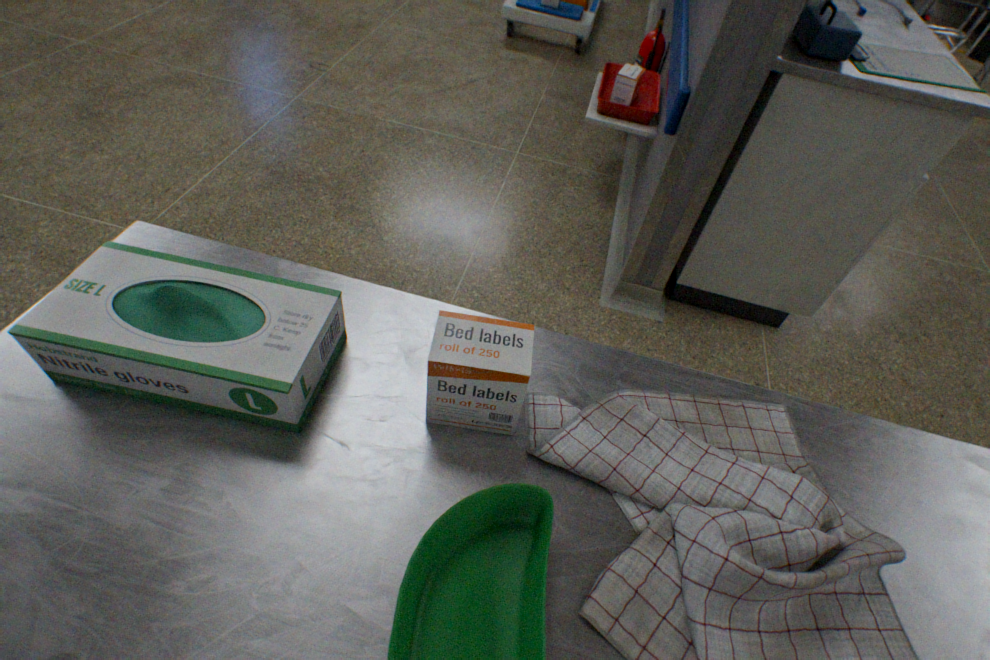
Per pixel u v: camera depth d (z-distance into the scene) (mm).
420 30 3334
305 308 512
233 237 1914
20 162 2015
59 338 453
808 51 1374
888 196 1537
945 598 487
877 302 2188
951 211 2767
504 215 2217
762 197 1625
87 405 492
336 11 3345
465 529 458
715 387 612
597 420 548
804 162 1521
